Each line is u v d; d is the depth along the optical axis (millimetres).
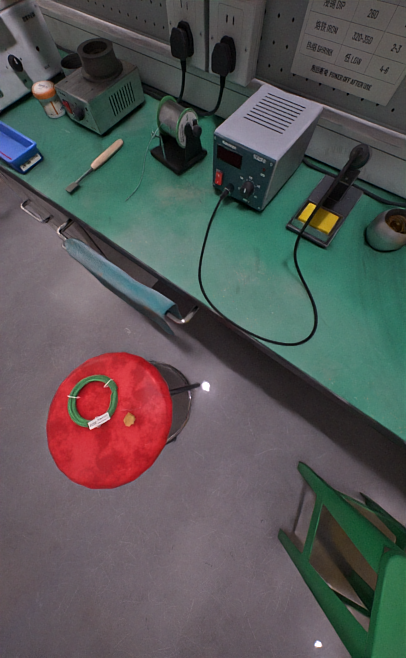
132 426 458
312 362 293
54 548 874
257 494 909
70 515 907
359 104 325
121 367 498
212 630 785
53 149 444
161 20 395
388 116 317
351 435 966
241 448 964
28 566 859
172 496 917
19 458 981
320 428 979
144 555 858
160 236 367
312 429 979
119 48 469
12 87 469
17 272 1293
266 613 795
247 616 794
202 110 468
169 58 423
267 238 359
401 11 247
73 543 878
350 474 921
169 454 966
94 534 885
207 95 434
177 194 395
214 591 818
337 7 270
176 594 819
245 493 912
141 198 395
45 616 812
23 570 856
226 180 358
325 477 920
